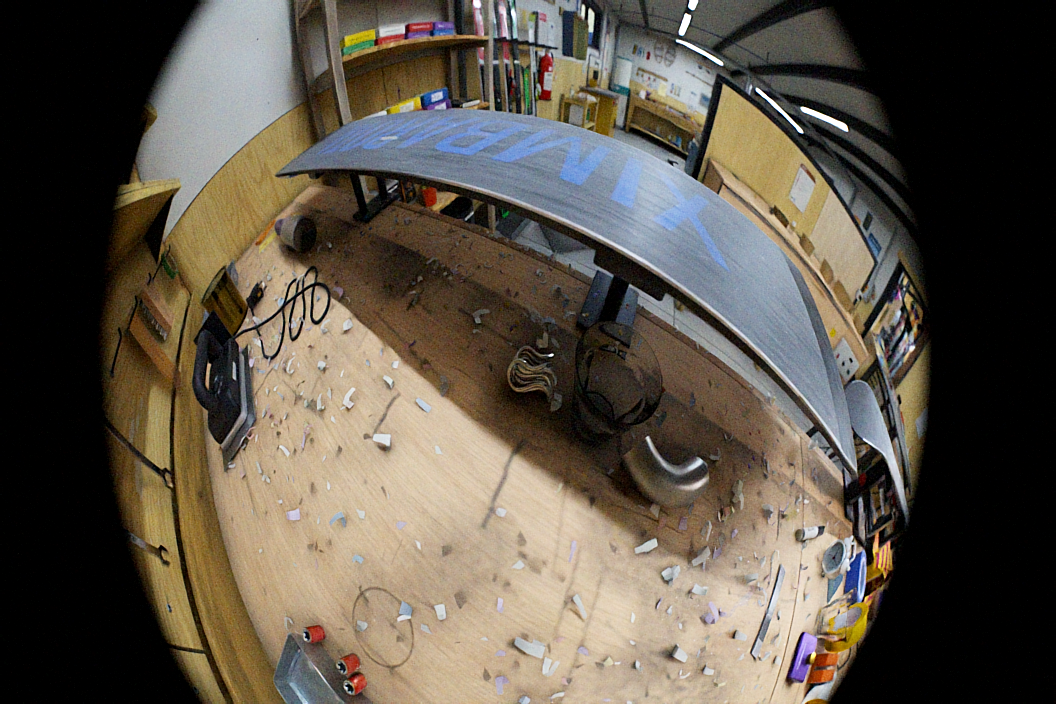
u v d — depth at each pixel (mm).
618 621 159
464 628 159
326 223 506
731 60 1647
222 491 156
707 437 249
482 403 275
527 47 1444
